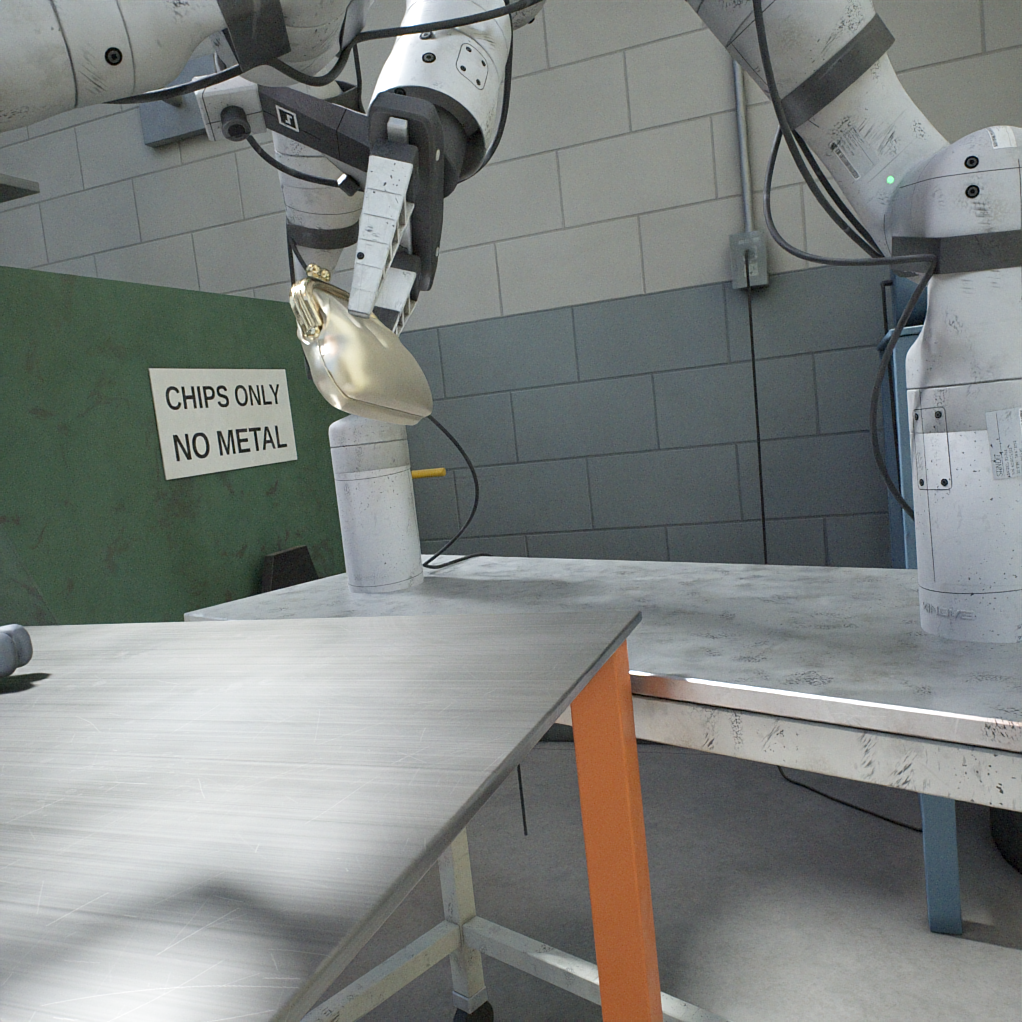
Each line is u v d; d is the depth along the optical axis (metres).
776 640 0.662
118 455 1.527
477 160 0.561
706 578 0.916
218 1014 0.226
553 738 2.624
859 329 2.181
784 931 1.587
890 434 2.056
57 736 0.476
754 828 1.970
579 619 0.608
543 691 0.459
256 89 0.526
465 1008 1.357
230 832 0.332
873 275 2.154
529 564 1.124
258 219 2.731
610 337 2.399
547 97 2.369
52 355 1.412
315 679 0.531
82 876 0.310
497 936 1.300
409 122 0.458
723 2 0.584
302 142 0.549
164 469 1.623
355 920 0.262
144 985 0.242
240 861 0.308
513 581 1.019
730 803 2.103
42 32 0.372
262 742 0.429
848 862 1.790
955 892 1.515
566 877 1.851
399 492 1.045
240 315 1.859
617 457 2.438
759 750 0.568
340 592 1.074
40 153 2.991
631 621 0.590
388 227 0.459
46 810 0.374
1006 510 0.585
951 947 1.493
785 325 2.239
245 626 0.712
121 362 1.546
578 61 2.328
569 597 0.897
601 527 2.482
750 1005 1.406
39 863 0.324
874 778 0.520
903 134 0.627
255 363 1.897
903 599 0.742
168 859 0.316
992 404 0.579
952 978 1.417
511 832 2.078
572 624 0.596
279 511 1.944
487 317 2.514
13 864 0.326
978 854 1.768
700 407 2.341
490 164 2.450
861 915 1.609
